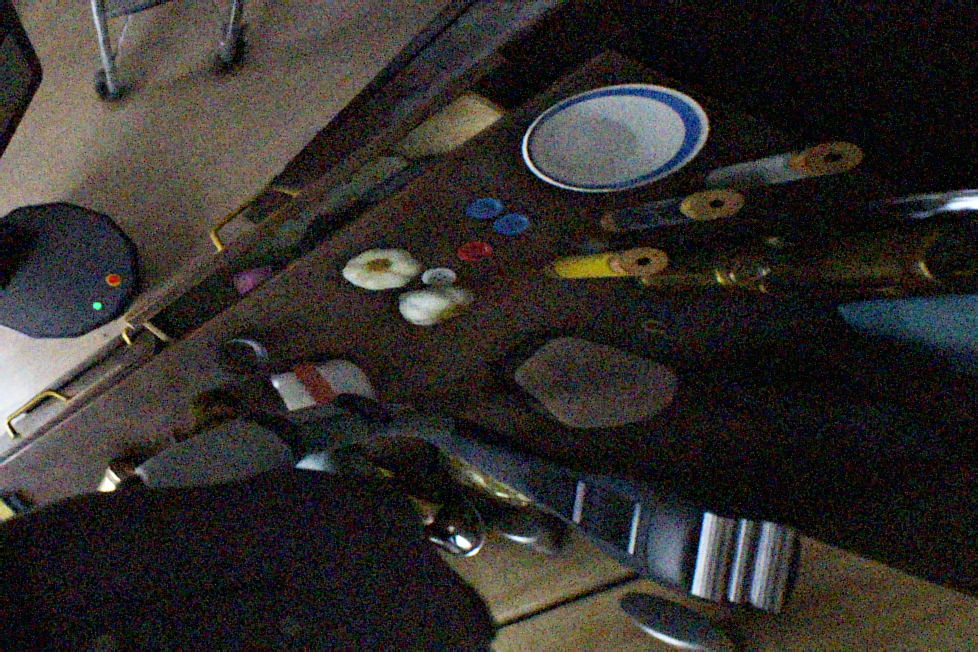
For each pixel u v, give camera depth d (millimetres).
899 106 209
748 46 225
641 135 233
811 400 192
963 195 156
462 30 313
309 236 388
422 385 275
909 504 215
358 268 260
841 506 229
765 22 213
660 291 236
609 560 208
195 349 315
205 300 448
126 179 1123
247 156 1035
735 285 203
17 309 966
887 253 160
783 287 193
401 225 273
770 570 117
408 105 407
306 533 58
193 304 452
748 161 226
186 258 1093
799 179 221
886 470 219
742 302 230
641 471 142
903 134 216
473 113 302
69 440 349
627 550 137
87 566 52
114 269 895
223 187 1055
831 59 210
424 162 351
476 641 52
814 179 219
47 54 1162
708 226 232
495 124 259
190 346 316
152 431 329
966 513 201
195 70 1056
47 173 1185
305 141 997
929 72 194
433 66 354
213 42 1039
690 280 218
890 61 199
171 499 65
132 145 1113
